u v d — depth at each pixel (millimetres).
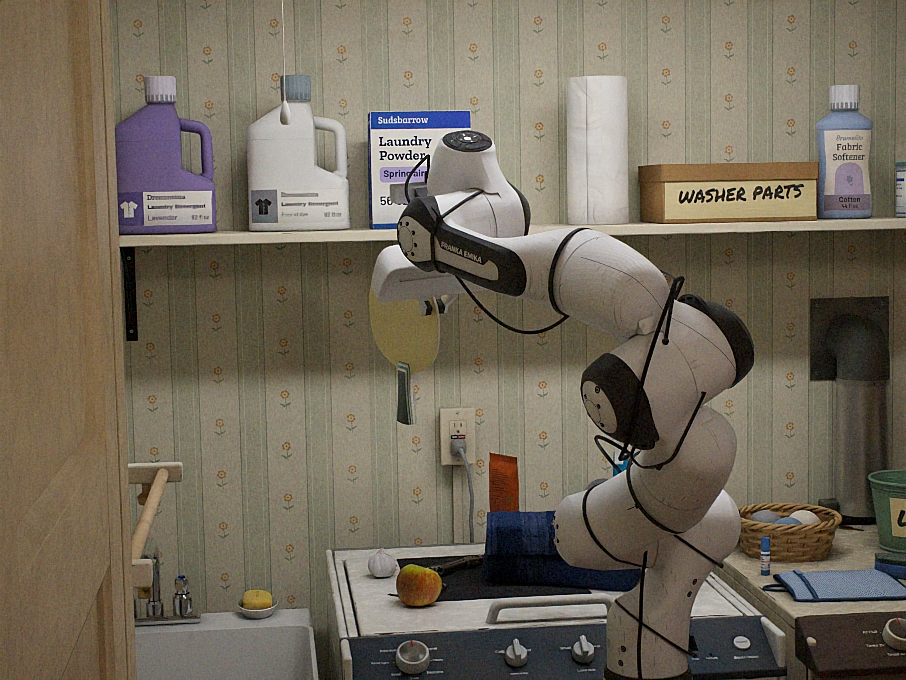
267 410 3018
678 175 2846
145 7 2917
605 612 2472
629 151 3055
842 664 2348
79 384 944
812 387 3148
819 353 3138
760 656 2367
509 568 2652
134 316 2965
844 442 3066
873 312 3144
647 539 1941
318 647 3075
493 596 2573
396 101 2990
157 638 2764
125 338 2971
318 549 3056
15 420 705
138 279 2964
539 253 1864
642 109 3050
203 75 2942
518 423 3081
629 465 1909
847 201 2959
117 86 2924
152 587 2811
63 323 879
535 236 1890
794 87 3083
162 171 2776
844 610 2465
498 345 3061
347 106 2980
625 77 2882
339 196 2830
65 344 885
